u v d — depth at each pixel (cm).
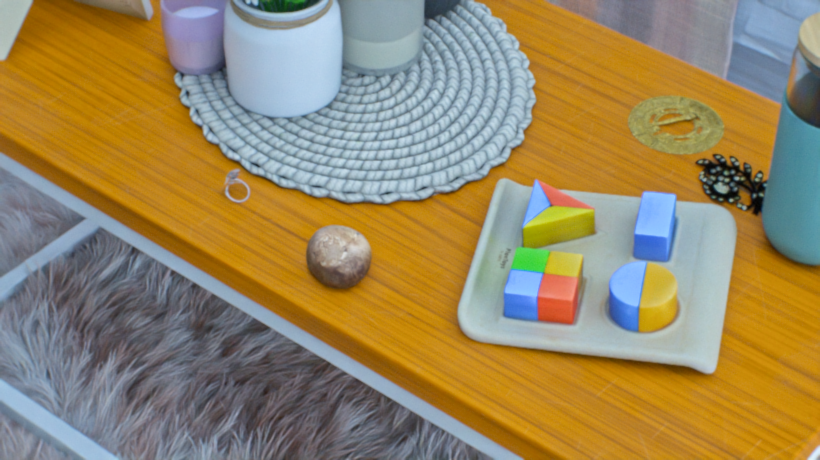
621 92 156.0
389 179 145.6
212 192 145.2
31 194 204.6
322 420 177.9
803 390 129.6
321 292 136.6
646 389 129.5
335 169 146.0
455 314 135.0
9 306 190.3
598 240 139.4
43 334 186.3
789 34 185.4
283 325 139.0
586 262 137.6
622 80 157.3
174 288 192.0
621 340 131.0
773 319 135.0
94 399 179.7
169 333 186.1
